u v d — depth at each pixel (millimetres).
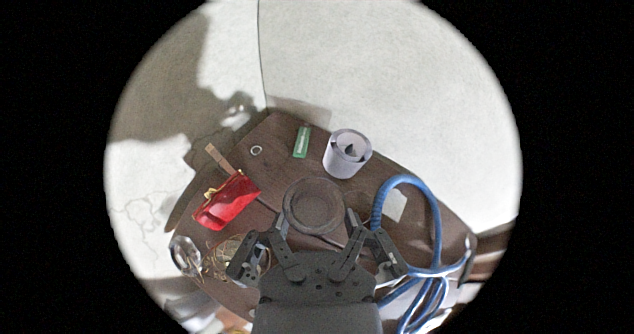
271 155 229
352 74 147
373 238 108
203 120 166
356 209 202
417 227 193
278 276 70
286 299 52
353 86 164
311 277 71
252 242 100
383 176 234
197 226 157
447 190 194
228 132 240
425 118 135
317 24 91
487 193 103
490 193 94
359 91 166
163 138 105
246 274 72
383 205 205
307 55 146
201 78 111
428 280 115
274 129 256
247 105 243
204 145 197
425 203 217
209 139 201
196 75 100
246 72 179
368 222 194
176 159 146
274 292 57
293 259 81
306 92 215
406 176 218
